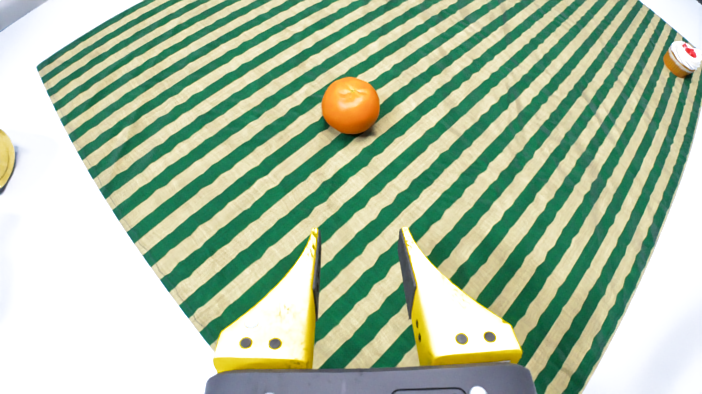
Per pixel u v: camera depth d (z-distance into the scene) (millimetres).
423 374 107
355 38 464
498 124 420
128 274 312
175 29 451
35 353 269
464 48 473
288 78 425
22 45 430
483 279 336
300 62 437
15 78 403
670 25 594
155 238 328
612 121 444
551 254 352
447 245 349
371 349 302
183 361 285
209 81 415
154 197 346
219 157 371
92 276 307
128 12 464
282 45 448
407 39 471
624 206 386
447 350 121
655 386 295
